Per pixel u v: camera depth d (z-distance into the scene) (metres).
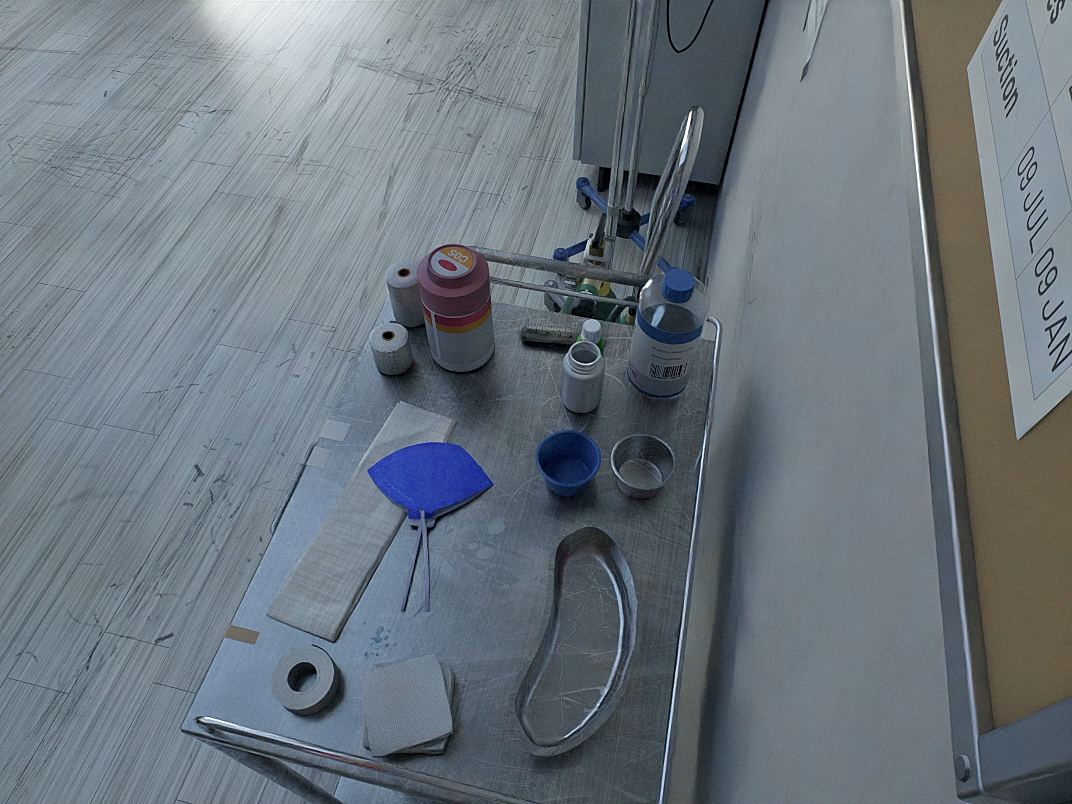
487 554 0.775
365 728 0.656
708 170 2.272
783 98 1.159
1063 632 0.201
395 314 0.944
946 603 0.258
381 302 2.138
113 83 2.753
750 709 0.592
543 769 0.658
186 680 1.525
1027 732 0.198
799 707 0.464
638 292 1.075
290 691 0.670
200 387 1.955
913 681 0.313
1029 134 0.275
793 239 0.818
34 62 2.827
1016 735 0.202
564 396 0.869
